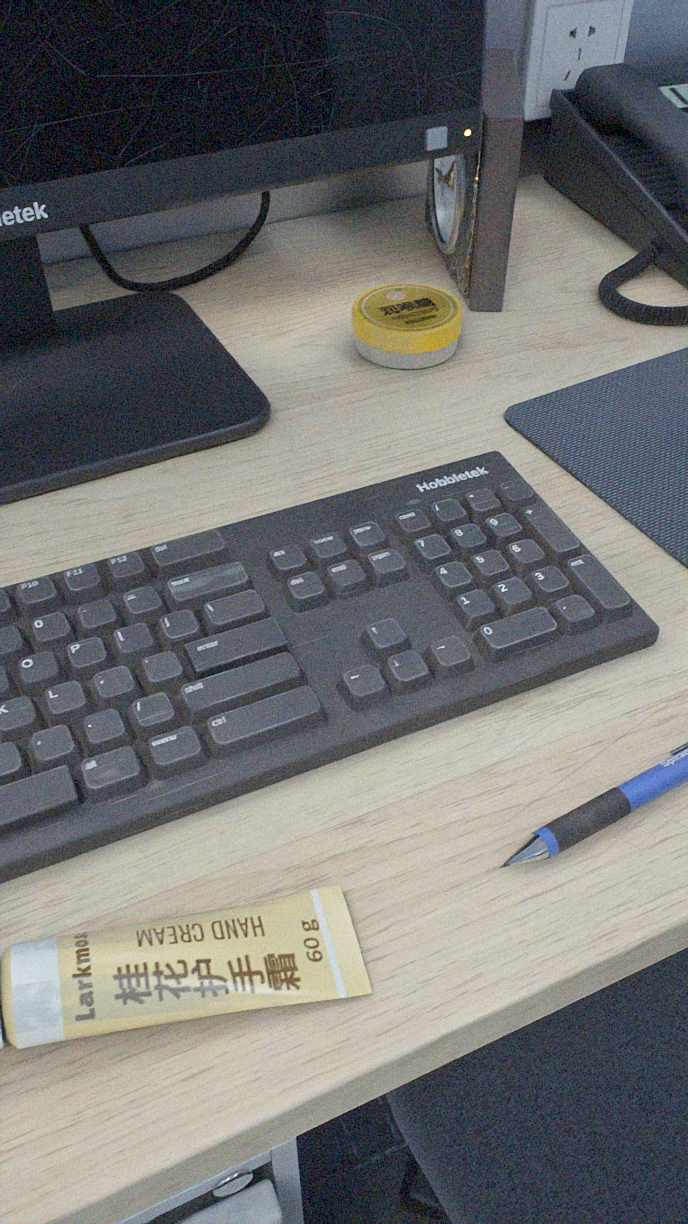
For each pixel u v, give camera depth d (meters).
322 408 0.565
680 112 0.689
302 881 0.350
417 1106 0.567
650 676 0.420
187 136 0.491
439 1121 0.554
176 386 0.560
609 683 0.417
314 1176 0.975
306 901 0.340
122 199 0.494
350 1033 0.312
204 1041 0.310
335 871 0.353
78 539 0.482
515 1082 0.565
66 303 0.653
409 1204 0.925
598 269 0.690
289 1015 0.316
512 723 0.401
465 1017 0.316
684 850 0.360
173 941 0.313
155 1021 0.303
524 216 0.753
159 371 0.571
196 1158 0.290
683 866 0.355
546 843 0.350
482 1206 0.528
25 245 0.565
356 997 0.320
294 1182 0.467
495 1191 0.527
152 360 0.580
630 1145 0.544
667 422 0.550
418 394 0.576
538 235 0.729
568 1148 0.540
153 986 0.302
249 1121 0.294
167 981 0.304
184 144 0.493
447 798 0.375
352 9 0.493
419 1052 0.312
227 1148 0.295
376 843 0.361
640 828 0.366
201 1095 0.299
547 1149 0.539
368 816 0.369
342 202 0.760
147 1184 0.287
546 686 0.416
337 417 0.558
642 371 0.589
